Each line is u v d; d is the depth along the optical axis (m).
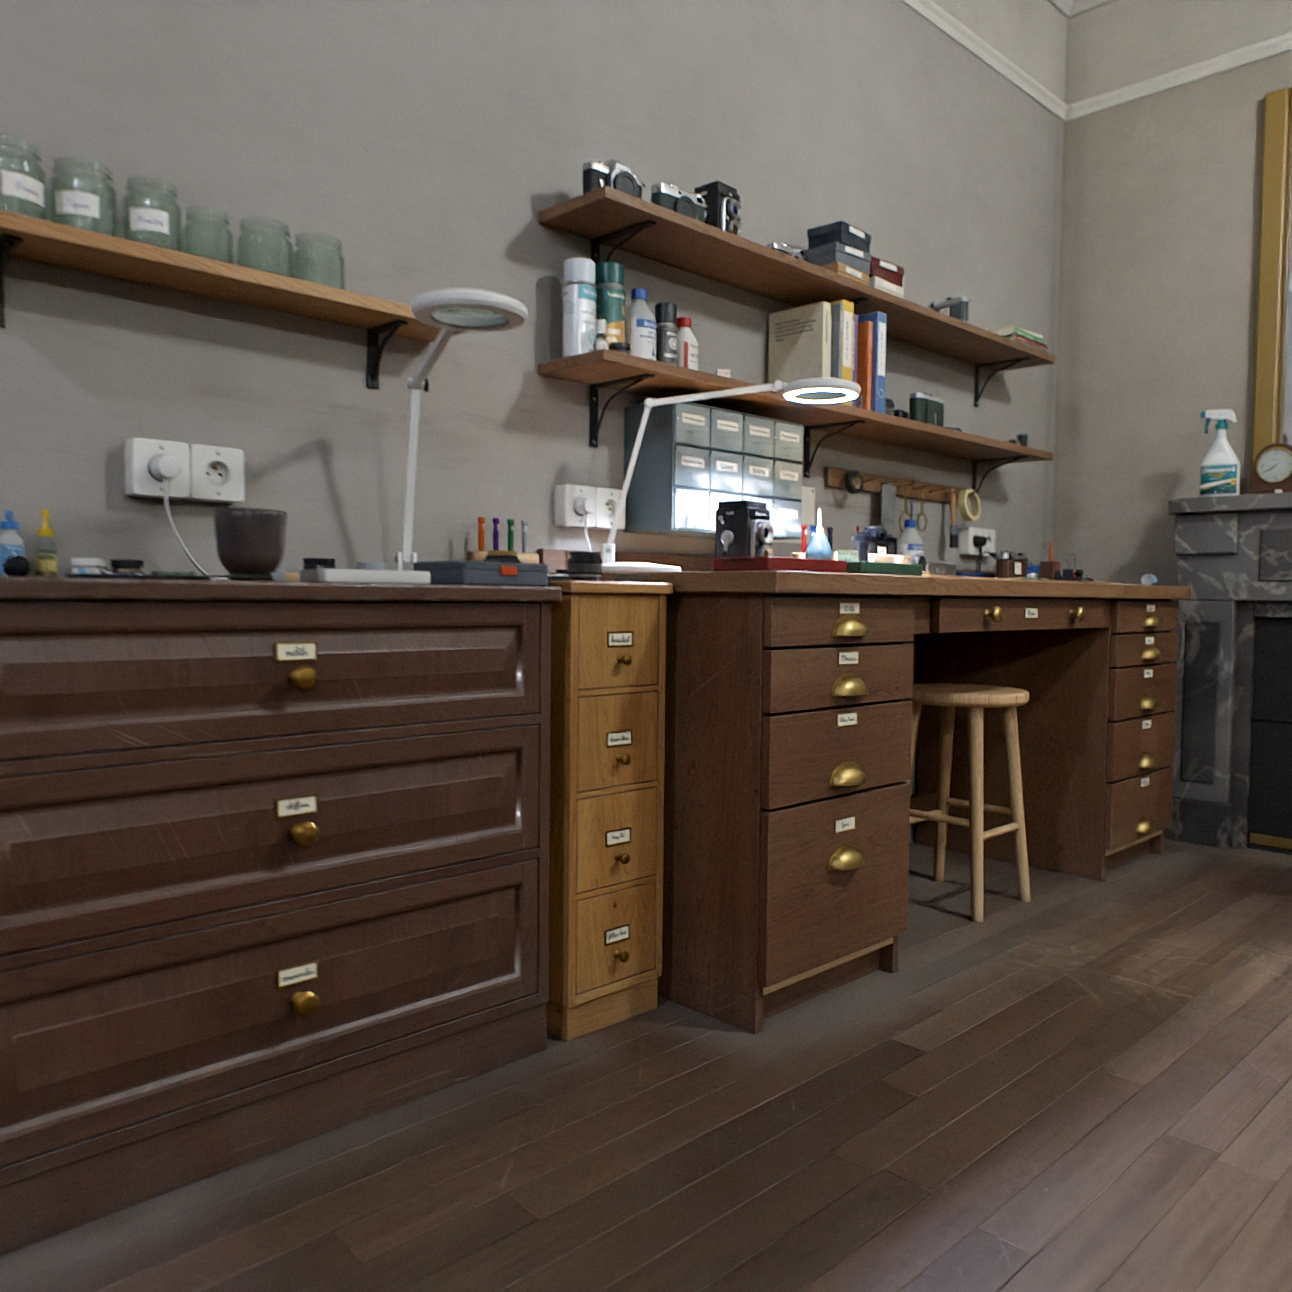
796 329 2.530
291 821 1.374
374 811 1.459
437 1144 1.404
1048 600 2.428
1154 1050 1.723
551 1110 1.500
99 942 1.213
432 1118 1.475
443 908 1.554
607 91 2.209
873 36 2.870
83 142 1.516
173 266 1.493
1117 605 2.716
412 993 1.520
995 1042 1.747
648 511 2.232
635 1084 1.583
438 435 1.953
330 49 1.774
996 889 2.670
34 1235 1.182
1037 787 2.879
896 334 2.945
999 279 3.415
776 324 2.573
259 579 1.344
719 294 2.477
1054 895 2.623
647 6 2.279
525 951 1.656
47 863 1.174
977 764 2.417
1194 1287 1.128
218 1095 1.326
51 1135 1.187
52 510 1.507
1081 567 3.691
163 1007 1.269
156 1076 1.273
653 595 1.821
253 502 1.713
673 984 1.903
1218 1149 1.413
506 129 2.033
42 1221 1.187
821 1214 1.254
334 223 1.792
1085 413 3.668
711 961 1.834
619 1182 1.318
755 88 2.537
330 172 1.783
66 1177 1.203
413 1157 1.371
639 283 2.295
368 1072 1.472
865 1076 1.617
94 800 1.210
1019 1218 1.251
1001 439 3.467
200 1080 1.303
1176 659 3.021
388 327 1.807
